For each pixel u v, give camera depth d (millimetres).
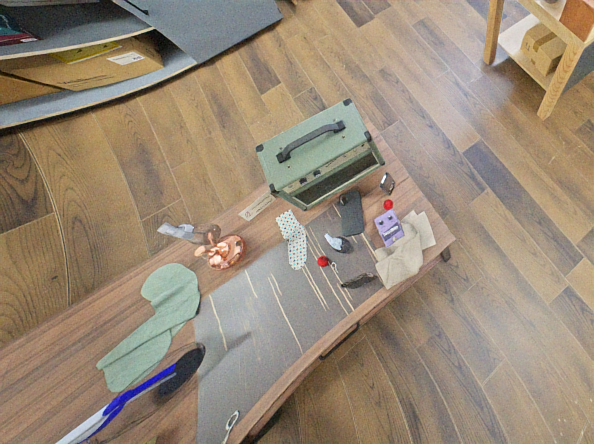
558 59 2129
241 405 1038
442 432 1567
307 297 1145
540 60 2179
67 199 2036
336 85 2417
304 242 1228
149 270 1189
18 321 1825
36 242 1953
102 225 1964
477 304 1804
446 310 1786
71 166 2118
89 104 2210
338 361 1664
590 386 1650
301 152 1098
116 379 1087
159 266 1192
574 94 2434
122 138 2191
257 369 1063
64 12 2097
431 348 1699
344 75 2458
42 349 1137
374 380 1633
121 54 2163
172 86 2375
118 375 1090
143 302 1153
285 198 1107
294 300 1140
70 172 2102
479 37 2654
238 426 1026
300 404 1607
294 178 1058
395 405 1598
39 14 2081
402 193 1329
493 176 2138
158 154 2140
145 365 1090
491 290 1838
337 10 2744
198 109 2295
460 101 2383
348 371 1647
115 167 2106
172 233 1058
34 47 1979
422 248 1230
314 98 2363
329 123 1149
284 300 1139
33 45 1984
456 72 2495
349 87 2412
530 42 2182
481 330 1744
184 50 2246
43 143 2186
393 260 1189
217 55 2511
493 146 2232
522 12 2786
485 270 1886
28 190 2069
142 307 1148
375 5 2779
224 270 1151
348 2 2787
